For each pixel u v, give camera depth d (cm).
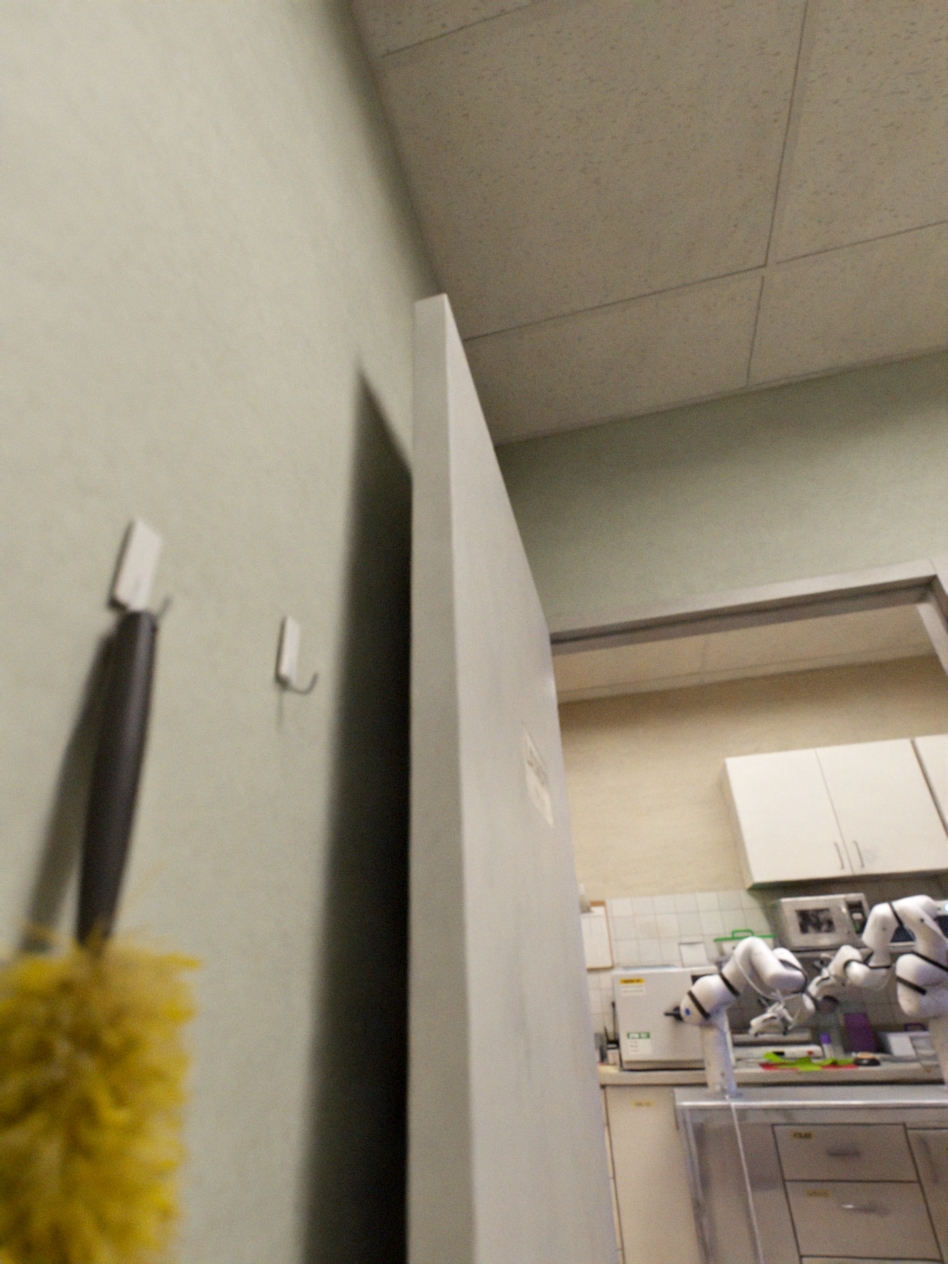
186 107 49.7
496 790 64.1
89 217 37.0
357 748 63.5
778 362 177.8
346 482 72.0
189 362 44.8
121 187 40.3
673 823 345.0
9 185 31.6
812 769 311.8
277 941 44.6
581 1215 75.2
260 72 65.5
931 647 344.2
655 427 188.4
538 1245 52.2
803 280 156.7
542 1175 57.7
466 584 65.2
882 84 121.7
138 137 42.9
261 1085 40.3
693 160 132.2
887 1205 218.0
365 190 100.1
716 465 176.8
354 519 72.7
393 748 73.7
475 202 137.8
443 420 70.7
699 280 155.6
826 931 276.5
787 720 355.2
